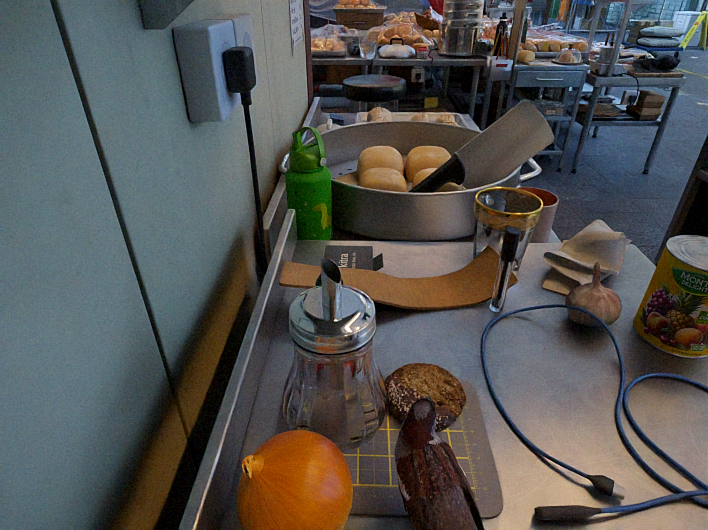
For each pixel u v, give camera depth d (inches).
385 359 18.17
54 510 10.25
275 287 19.94
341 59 121.01
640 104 118.79
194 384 18.65
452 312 20.69
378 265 22.45
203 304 19.56
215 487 12.06
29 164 9.33
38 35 9.54
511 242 18.67
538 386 16.96
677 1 381.33
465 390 16.68
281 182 33.73
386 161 36.09
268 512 10.50
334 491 10.90
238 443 14.27
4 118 8.67
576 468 14.14
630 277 23.04
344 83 98.98
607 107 125.90
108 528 12.47
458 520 11.07
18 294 9.09
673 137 152.70
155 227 14.95
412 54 121.67
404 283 22.24
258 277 29.78
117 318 12.77
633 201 109.77
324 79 235.64
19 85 9.03
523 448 14.74
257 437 15.12
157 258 15.13
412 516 11.39
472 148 29.09
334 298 12.37
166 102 15.64
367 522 12.76
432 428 11.83
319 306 12.63
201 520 11.03
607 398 16.47
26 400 9.35
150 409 14.85
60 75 10.24
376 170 33.36
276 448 11.45
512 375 17.42
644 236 95.11
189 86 16.91
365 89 95.56
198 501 11.27
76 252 10.90
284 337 19.29
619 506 12.87
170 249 16.14
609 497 13.35
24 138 9.19
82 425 11.24
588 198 111.31
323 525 10.59
